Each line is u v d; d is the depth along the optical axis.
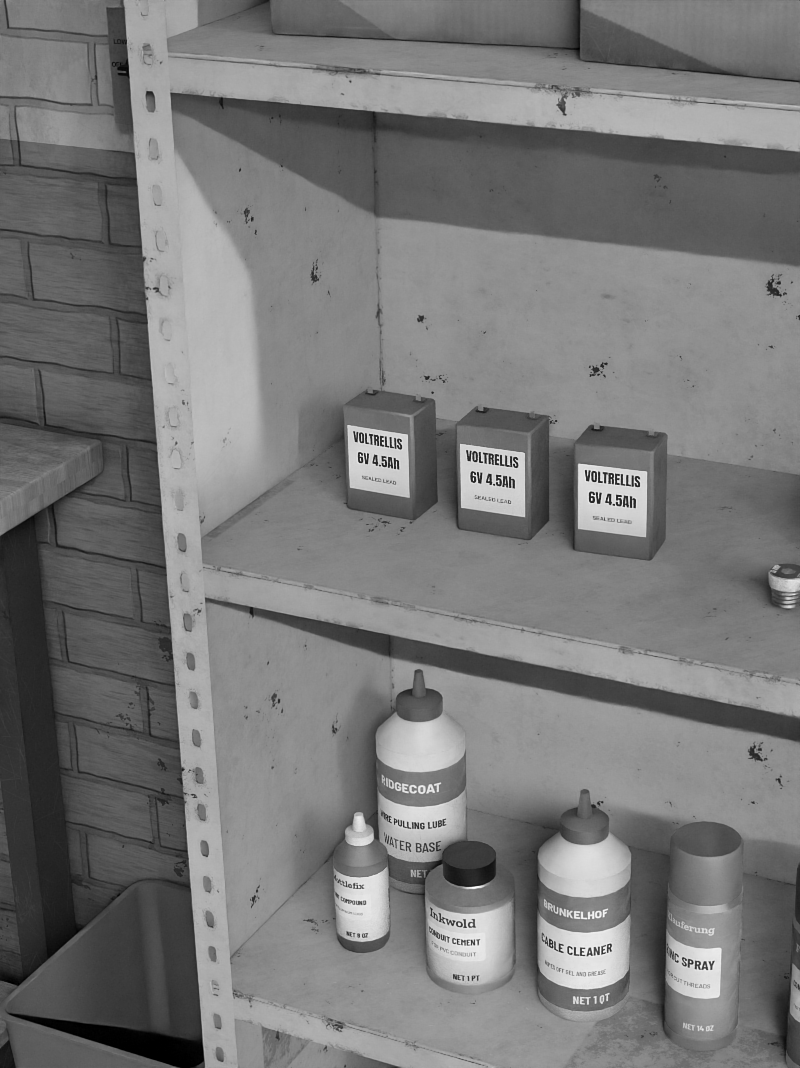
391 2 1.785
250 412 2.057
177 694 2.026
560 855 2.028
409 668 2.400
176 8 1.842
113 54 2.242
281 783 2.229
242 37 1.827
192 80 1.784
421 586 1.907
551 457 2.162
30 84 2.359
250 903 2.212
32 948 2.703
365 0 1.792
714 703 2.244
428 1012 2.099
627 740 2.308
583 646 1.814
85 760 2.687
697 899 1.973
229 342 2.004
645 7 1.667
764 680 1.750
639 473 1.912
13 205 2.429
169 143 1.812
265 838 2.218
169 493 1.945
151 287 1.873
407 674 2.404
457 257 2.189
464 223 2.172
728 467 2.127
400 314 2.242
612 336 2.144
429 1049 2.053
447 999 2.117
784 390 2.084
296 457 2.148
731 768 2.263
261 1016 2.134
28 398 2.519
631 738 2.304
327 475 2.136
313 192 2.095
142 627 2.568
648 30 1.672
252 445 2.070
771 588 1.846
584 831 2.016
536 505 1.986
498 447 1.963
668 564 1.934
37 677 2.584
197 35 1.840
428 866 2.262
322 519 2.041
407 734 2.220
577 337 2.162
